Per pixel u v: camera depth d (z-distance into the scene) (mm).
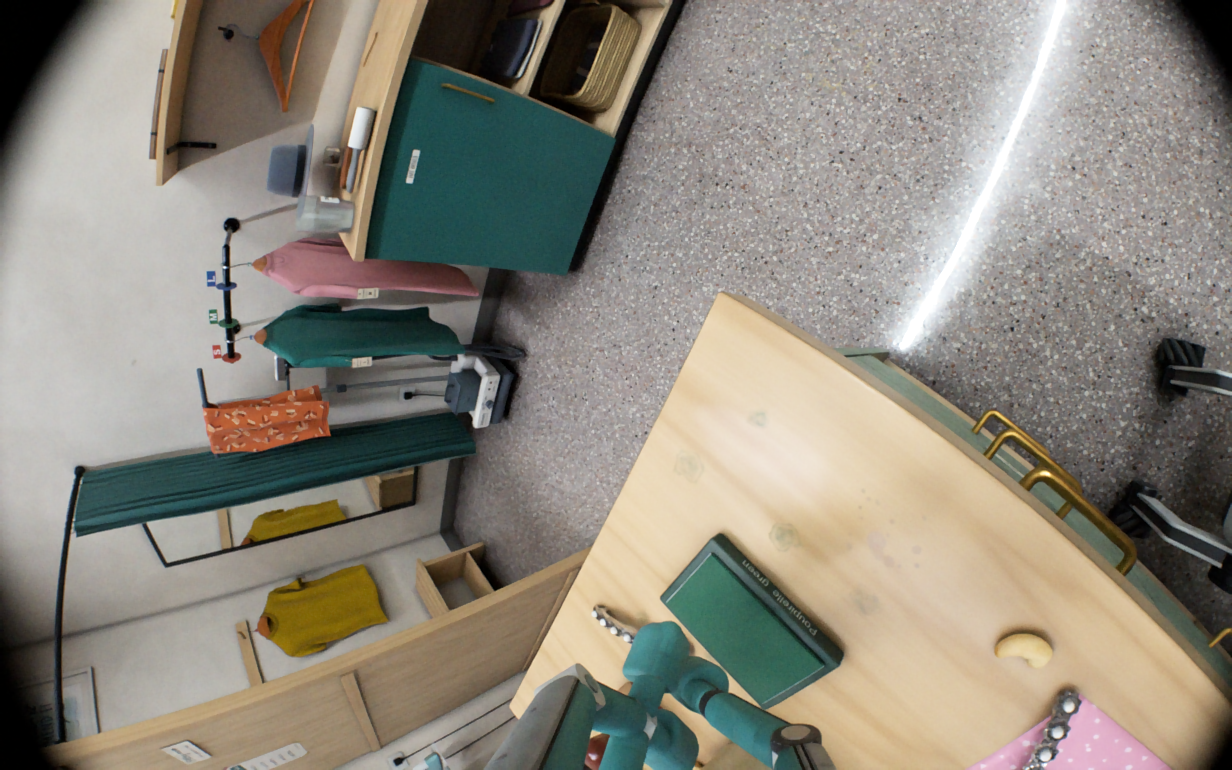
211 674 1242
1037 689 116
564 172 1219
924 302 833
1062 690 107
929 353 842
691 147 1178
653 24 1071
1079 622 106
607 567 296
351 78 950
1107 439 573
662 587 262
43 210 424
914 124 756
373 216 900
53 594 745
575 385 1673
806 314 1037
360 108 728
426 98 801
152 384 953
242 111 773
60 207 467
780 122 980
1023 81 552
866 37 764
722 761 212
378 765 1360
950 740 142
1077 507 174
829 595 187
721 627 217
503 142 1019
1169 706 68
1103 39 381
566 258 1454
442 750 1562
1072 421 629
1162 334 462
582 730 68
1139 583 240
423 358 1859
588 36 1236
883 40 739
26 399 551
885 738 166
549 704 72
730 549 217
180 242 837
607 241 1462
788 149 983
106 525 759
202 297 983
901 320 876
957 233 752
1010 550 129
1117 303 528
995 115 623
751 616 203
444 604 1980
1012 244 672
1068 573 111
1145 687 79
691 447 234
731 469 219
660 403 1400
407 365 1815
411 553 2468
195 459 1150
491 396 1843
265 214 1015
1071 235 575
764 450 204
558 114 1069
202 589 1456
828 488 184
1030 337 678
